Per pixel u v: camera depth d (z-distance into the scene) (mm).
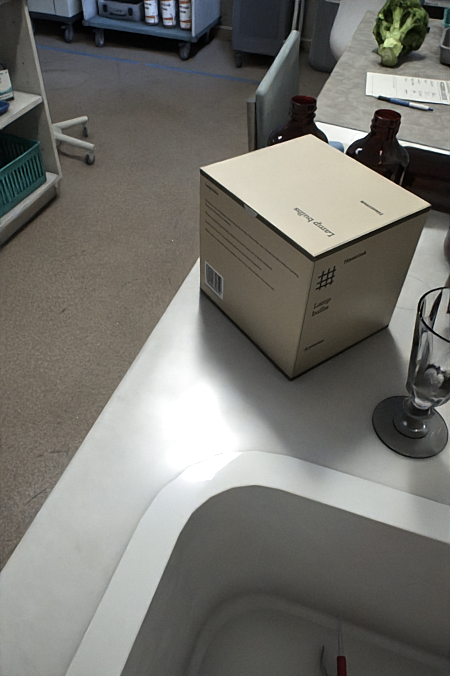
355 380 445
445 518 356
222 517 380
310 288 369
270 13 3085
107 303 1794
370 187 412
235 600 446
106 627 302
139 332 1704
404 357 466
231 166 428
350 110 1172
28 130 2044
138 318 1748
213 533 385
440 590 375
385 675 416
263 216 379
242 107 2952
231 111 2909
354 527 365
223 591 434
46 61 3334
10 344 1647
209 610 431
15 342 1654
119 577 322
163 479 375
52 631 305
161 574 324
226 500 372
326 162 438
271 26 3130
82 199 2238
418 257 569
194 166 2469
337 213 385
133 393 427
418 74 1341
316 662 420
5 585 322
